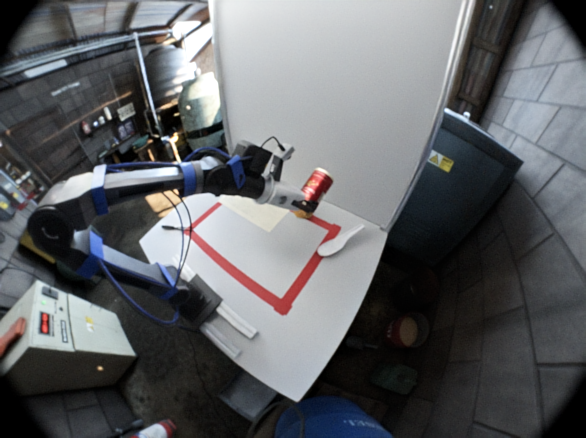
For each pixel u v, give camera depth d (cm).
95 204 11.1
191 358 81.3
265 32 33.8
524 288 23.0
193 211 68.1
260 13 28.3
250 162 30.8
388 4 14.8
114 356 46.4
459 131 48.2
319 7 22.2
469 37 40.5
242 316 41.6
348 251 56.4
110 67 109.6
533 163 27.6
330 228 62.8
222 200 72.4
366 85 34.4
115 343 55.1
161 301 108.5
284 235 60.8
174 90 194.1
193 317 36.2
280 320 41.5
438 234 86.6
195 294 36.1
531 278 21.3
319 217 66.4
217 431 43.9
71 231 8.3
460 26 9.6
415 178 42.0
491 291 41.3
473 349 33.3
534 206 26.8
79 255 9.8
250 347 35.6
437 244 91.0
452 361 40.3
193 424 43.7
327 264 53.3
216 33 38.0
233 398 64.9
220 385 70.9
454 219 73.5
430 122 30.5
